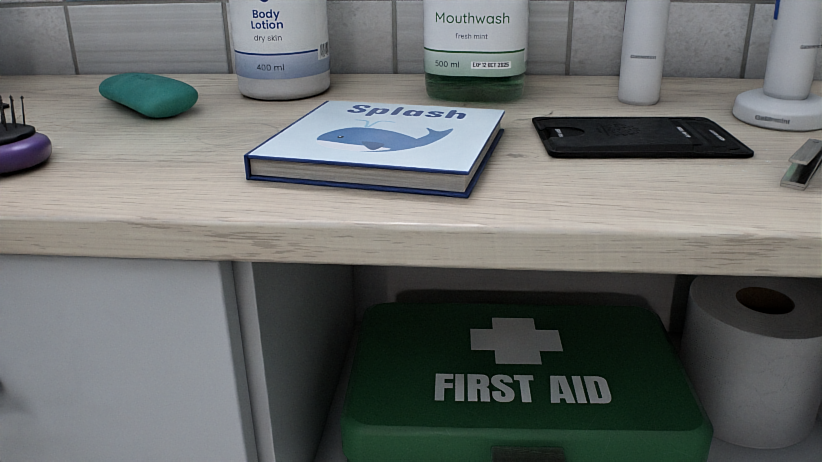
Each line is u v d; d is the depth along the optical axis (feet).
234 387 1.258
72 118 1.665
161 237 1.115
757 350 1.650
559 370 1.633
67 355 1.264
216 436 1.307
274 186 1.225
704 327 1.741
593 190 1.189
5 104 1.764
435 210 1.119
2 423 1.348
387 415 1.496
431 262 1.090
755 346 1.649
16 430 1.351
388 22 2.034
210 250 1.116
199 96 1.839
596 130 1.439
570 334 1.771
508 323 1.820
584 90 1.842
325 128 1.379
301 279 1.582
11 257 1.191
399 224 1.075
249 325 1.276
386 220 1.085
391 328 1.809
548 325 1.811
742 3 1.926
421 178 1.177
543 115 1.622
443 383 1.593
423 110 1.492
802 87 1.514
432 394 1.560
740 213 1.093
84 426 1.329
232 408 1.277
